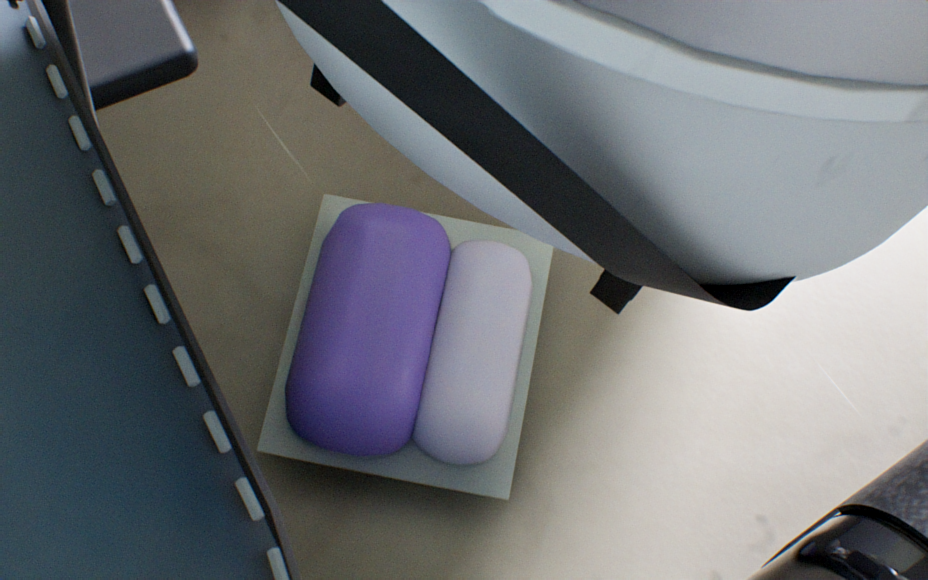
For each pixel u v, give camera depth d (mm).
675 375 234
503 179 112
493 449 218
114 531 96
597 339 236
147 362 104
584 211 110
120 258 109
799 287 244
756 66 78
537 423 229
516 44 104
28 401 99
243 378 229
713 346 237
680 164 109
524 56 105
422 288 222
